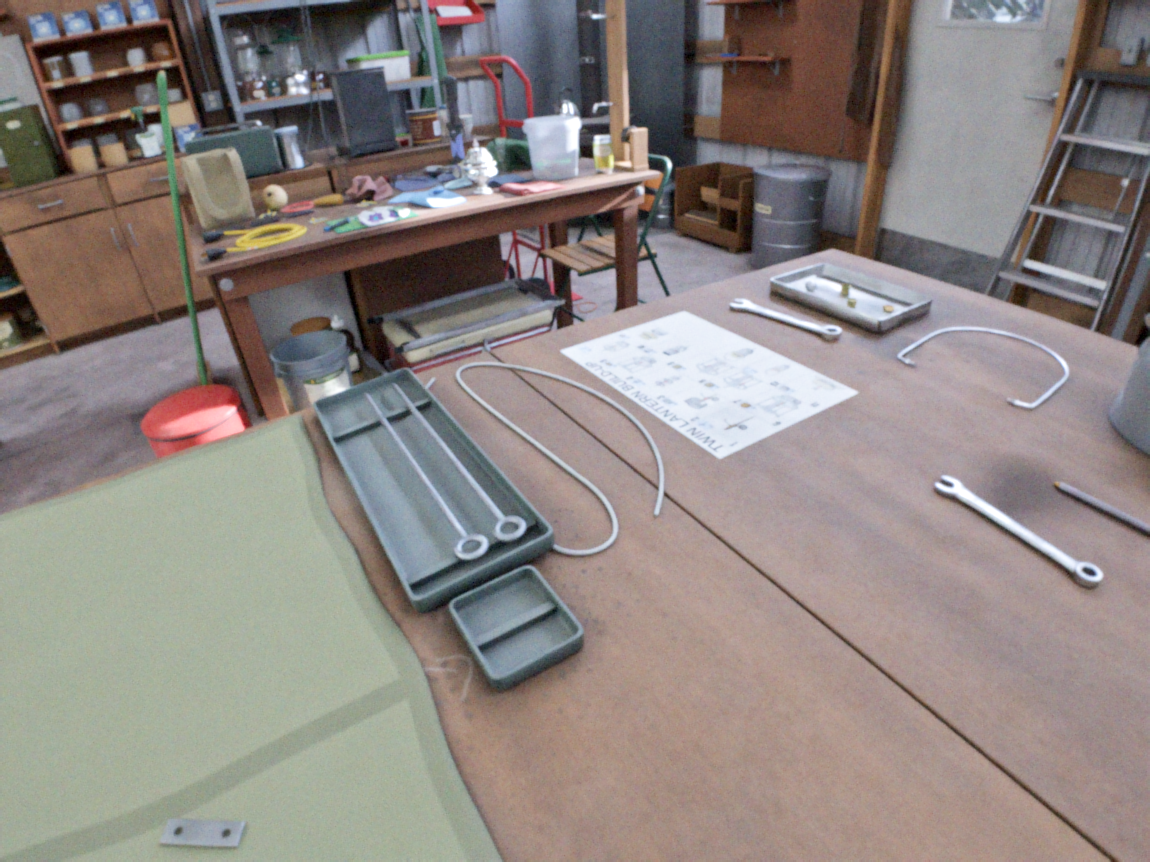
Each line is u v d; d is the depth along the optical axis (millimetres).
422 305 2319
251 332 1699
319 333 2035
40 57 2869
